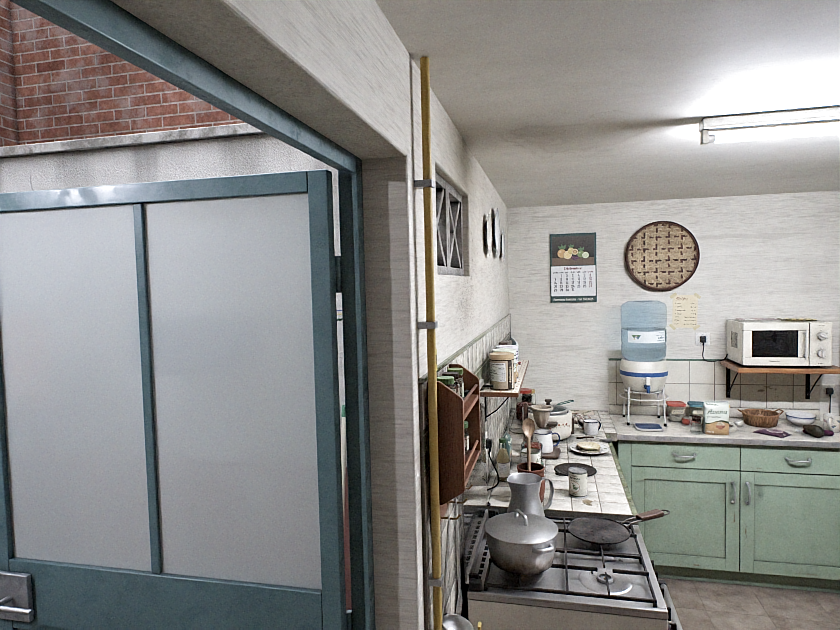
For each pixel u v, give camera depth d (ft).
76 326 4.434
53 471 4.563
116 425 4.401
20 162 9.042
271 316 4.050
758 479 10.220
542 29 3.686
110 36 1.734
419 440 4.192
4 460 4.637
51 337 4.494
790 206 11.262
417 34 3.715
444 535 4.913
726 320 11.642
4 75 13.070
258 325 4.077
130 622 4.420
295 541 4.107
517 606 5.281
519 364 9.827
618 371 12.163
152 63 1.925
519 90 4.848
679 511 10.580
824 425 10.470
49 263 4.458
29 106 13.264
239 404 4.148
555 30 3.705
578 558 6.020
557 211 12.280
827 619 9.438
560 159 7.633
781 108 5.550
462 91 4.838
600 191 10.464
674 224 11.621
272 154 8.053
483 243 8.167
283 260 4.005
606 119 5.785
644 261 11.893
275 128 2.762
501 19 3.532
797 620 9.430
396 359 4.035
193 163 8.345
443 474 4.317
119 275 4.319
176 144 8.391
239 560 4.221
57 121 13.112
